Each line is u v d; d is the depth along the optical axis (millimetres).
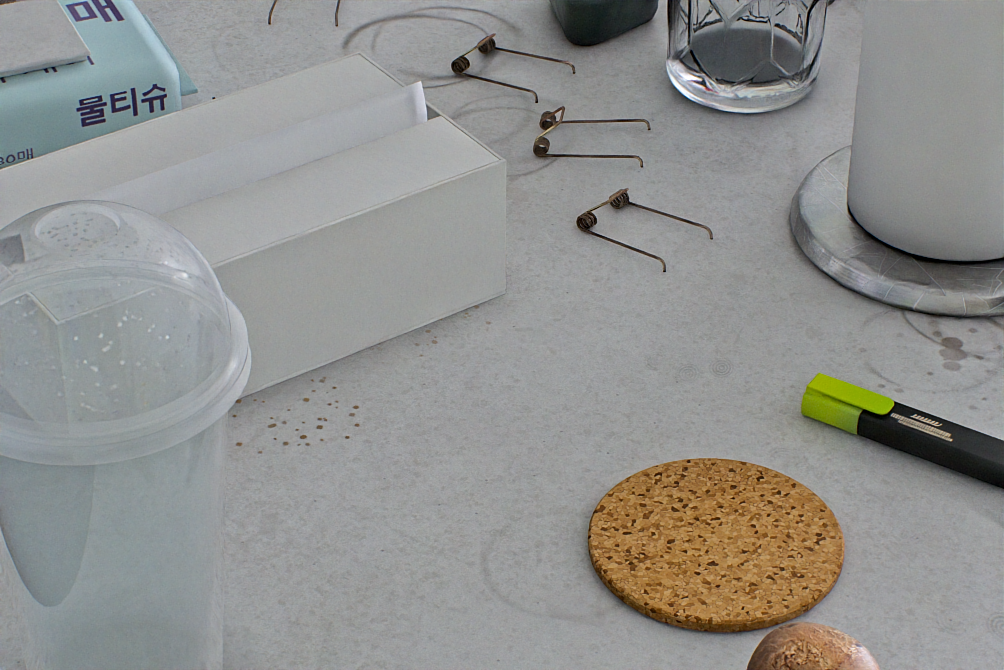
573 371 1078
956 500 1008
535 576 969
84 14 1246
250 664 928
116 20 1241
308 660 930
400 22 1333
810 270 1143
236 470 1022
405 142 1098
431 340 1096
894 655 934
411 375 1075
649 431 1044
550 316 1112
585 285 1132
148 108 1213
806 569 964
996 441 1020
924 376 1077
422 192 1065
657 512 992
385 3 1350
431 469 1023
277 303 1047
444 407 1057
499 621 948
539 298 1123
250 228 1041
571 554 980
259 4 1348
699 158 1222
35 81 1192
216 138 1099
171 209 1051
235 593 960
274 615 950
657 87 1278
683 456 1031
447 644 938
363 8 1345
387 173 1076
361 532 990
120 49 1217
